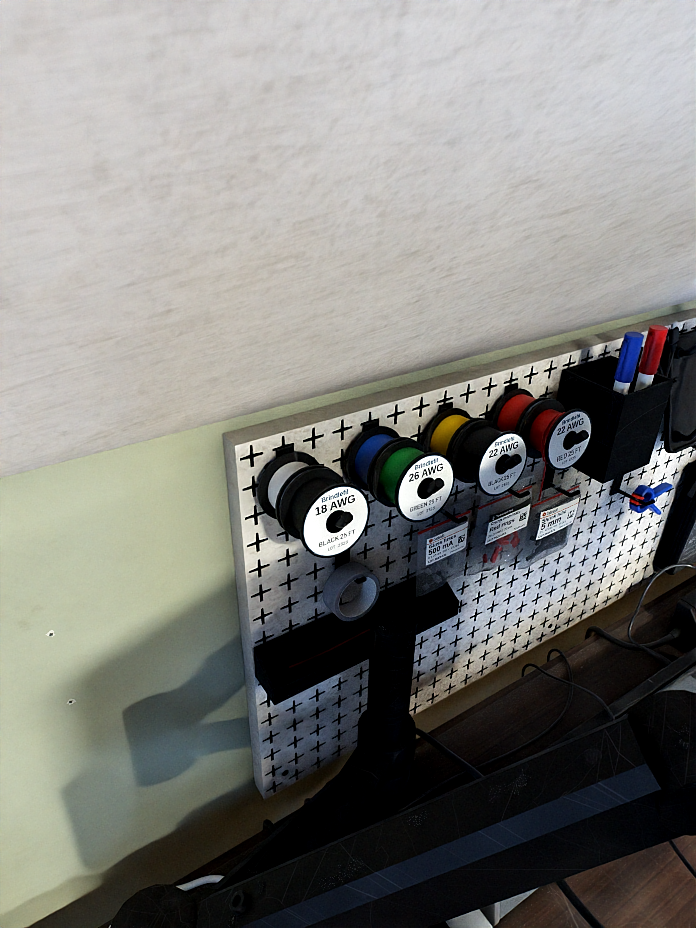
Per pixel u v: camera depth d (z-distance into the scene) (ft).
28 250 0.681
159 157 0.627
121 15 0.474
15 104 0.510
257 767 2.125
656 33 0.750
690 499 2.785
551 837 0.873
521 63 0.706
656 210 1.321
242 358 1.206
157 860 2.112
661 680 2.295
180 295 0.895
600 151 0.976
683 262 1.813
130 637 1.661
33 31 0.460
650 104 0.900
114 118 0.561
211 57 0.540
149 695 1.782
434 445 1.786
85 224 0.677
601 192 1.124
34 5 0.443
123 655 1.673
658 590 3.420
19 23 0.451
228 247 0.827
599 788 0.847
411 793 2.123
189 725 1.920
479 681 2.779
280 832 1.571
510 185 0.967
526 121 0.819
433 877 0.925
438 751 2.275
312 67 0.594
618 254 1.504
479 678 2.767
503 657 2.648
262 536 1.659
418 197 0.894
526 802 0.891
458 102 0.728
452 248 1.103
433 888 0.940
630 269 1.667
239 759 2.117
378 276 1.094
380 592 2.010
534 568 2.475
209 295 0.927
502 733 2.340
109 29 0.481
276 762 2.111
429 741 2.240
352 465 1.675
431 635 2.286
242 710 2.020
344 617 1.831
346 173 0.773
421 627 2.016
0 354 0.857
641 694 2.242
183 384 1.214
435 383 1.809
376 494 1.601
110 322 0.890
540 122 0.834
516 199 1.020
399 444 1.587
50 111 0.529
